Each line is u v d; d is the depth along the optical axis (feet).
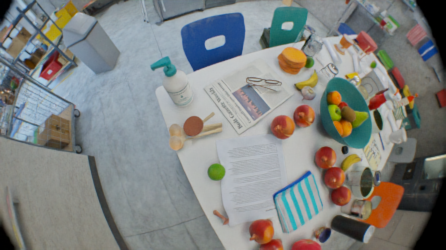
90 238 1.813
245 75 1.594
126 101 4.226
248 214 1.145
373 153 1.239
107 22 6.289
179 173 3.532
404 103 1.326
